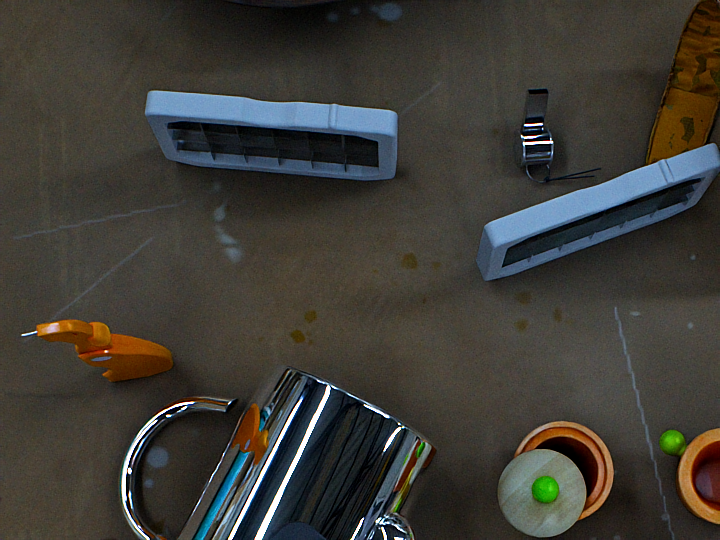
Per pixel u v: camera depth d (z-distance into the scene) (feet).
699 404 3.038
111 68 2.997
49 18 2.995
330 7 3.033
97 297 2.972
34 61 2.988
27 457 2.947
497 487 3.004
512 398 3.015
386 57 3.035
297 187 3.009
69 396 2.959
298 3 2.795
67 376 2.960
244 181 3.003
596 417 3.024
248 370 2.984
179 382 2.974
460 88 3.041
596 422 3.023
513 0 3.058
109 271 2.976
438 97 3.037
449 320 3.015
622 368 3.032
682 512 3.025
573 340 3.029
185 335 2.980
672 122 3.040
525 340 3.022
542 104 2.927
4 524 2.938
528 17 3.058
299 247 3.003
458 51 3.045
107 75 2.996
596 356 3.030
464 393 3.009
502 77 3.048
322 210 3.010
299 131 2.781
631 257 3.045
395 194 3.021
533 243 2.863
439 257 3.020
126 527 2.953
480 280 3.023
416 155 3.028
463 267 3.022
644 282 3.044
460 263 3.022
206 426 2.973
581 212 2.712
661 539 3.019
